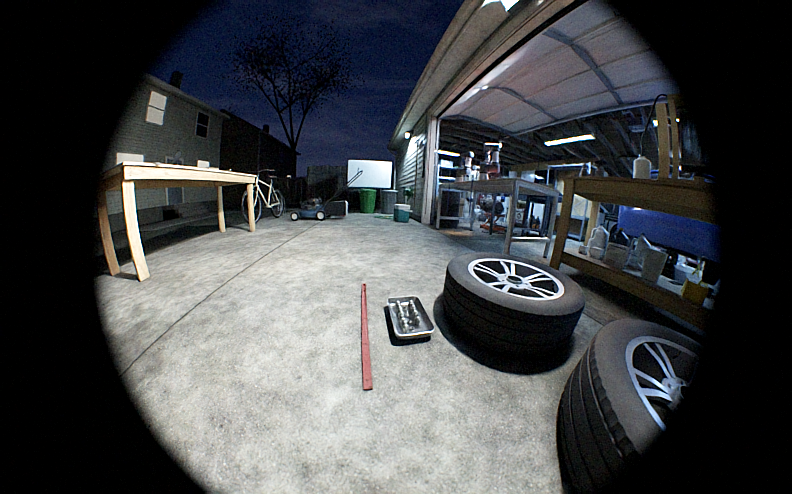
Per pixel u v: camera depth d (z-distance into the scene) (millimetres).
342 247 1594
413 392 376
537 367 417
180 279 626
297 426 242
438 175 6216
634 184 567
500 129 3222
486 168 1708
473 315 535
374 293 864
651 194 468
